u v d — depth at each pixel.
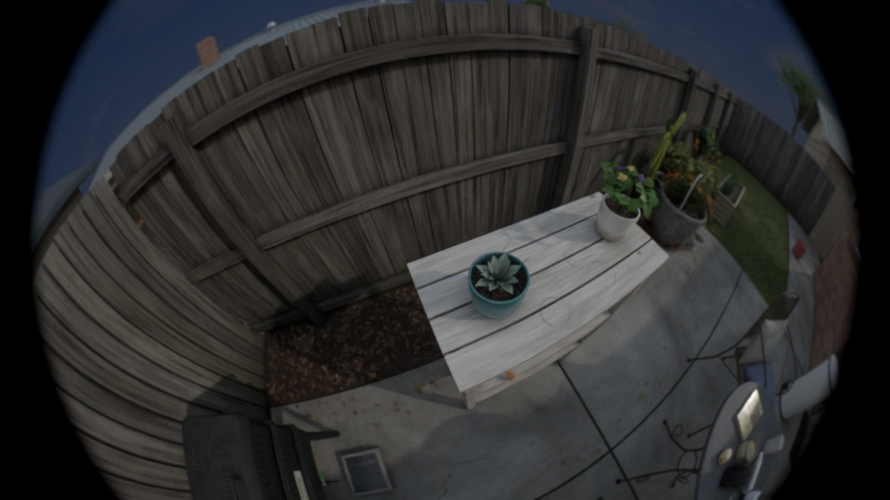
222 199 0.751
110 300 0.296
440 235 1.515
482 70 0.886
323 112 0.779
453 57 0.808
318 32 0.563
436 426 1.061
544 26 0.785
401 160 1.064
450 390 1.194
